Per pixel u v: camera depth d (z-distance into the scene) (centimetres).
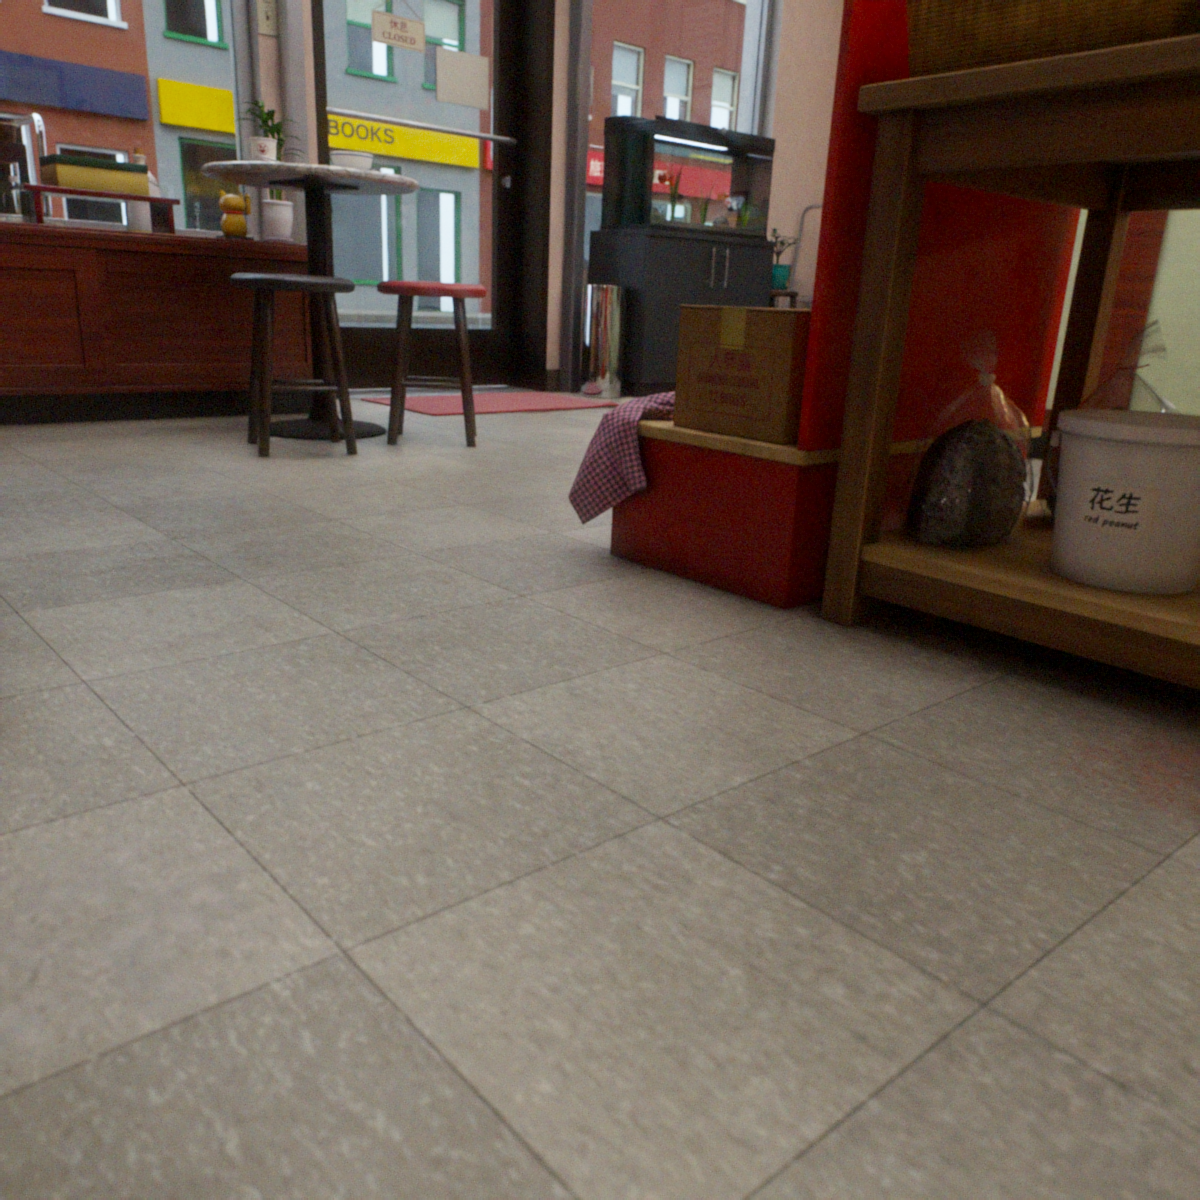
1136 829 90.4
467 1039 61.5
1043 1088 59.8
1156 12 103.7
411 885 77.0
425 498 218.6
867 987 67.8
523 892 76.7
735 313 150.0
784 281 515.6
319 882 76.9
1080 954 72.4
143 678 114.3
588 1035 62.2
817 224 563.5
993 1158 54.7
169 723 103.1
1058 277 175.5
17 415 295.9
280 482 228.9
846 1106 57.7
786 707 113.9
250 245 320.4
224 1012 63.0
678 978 67.8
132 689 111.2
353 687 114.3
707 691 117.6
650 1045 61.6
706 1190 51.9
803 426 140.7
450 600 147.7
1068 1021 65.5
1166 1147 56.1
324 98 368.7
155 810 86.3
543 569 166.5
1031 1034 64.2
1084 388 172.5
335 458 263.6
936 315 153.9
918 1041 63.1
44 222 303.3
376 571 161.1
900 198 126.4
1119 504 119.2
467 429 290.9
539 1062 59.9
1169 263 278.0
